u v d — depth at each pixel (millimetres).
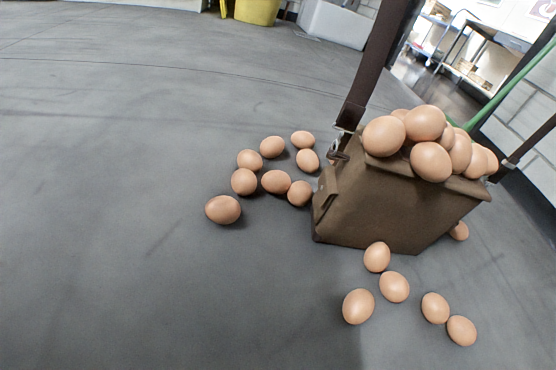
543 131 237
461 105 1793
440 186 270
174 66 714
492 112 880
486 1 2385
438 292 369
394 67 1867
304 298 313
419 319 324
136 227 315
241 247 345
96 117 449
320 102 777
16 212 260
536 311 386
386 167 255
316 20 1659
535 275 475
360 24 1700
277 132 577
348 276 354
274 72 871
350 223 331
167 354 219
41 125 387
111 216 313
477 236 518
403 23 1535
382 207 304
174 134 476
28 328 182
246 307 285
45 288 216
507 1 2117
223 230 356
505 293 404
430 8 2899
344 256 380
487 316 352
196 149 462
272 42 1231
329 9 1596
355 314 276
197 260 311
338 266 363
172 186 385
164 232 325
